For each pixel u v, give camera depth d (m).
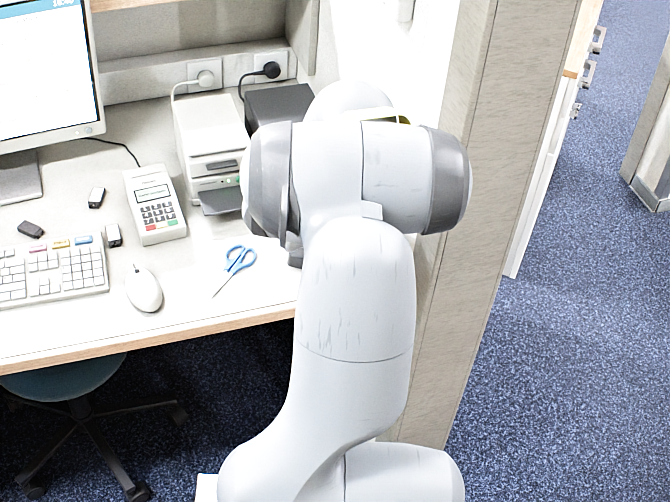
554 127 2.051
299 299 0.679
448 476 0.750
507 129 1.084
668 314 2.396
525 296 2.416
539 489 1.925
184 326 1.306
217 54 1.767
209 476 1.139
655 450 2.022
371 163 0.685
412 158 0.692
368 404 0.675
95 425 1.845
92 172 1.579
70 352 1.249
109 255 1.412
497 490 1.919
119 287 1.358
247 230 1.485
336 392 0.670
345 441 0.688
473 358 1.499
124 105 1.757
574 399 2.139
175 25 1.726
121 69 1.702
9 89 1.391
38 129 1.478
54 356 1.242
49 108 1.456
